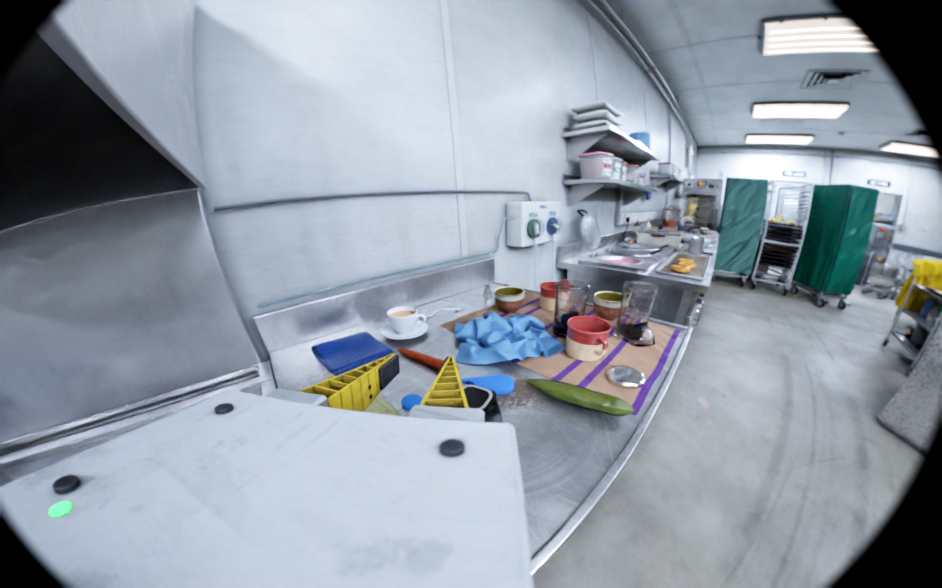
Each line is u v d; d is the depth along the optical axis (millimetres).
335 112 556
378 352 585
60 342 283
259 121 464
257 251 553
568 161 1235
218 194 466
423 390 457
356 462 52
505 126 909
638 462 948
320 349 573
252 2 329
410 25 565
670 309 1017
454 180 841
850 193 1408
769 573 316
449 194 845
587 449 302
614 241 1876
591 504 221
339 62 510
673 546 554
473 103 791
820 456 619
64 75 161
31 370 241
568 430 340
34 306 243
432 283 879
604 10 1121
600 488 238
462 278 959
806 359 1278
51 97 163
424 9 564
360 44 517
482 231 986
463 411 87
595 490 237
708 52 1341
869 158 1954
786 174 3398
